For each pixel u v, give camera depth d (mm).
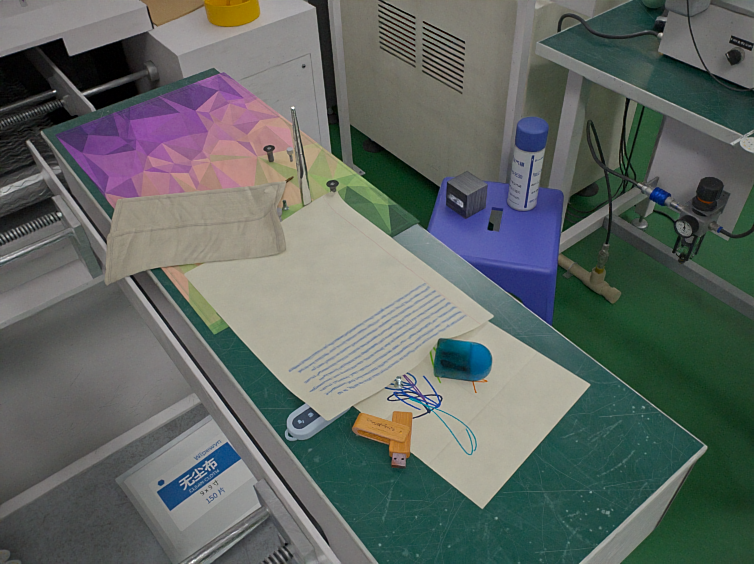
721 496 1470
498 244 1394
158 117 998
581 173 2030
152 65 1205
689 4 1170
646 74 1289
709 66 1264
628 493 554
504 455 583
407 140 2150
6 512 1294
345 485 569
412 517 547
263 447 769
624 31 1419
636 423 600
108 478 1323
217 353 676
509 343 670
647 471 567
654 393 1665
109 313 1291
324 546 543
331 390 624
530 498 554
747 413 1615
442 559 522
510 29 1572
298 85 1269
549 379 637
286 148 928
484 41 1660
